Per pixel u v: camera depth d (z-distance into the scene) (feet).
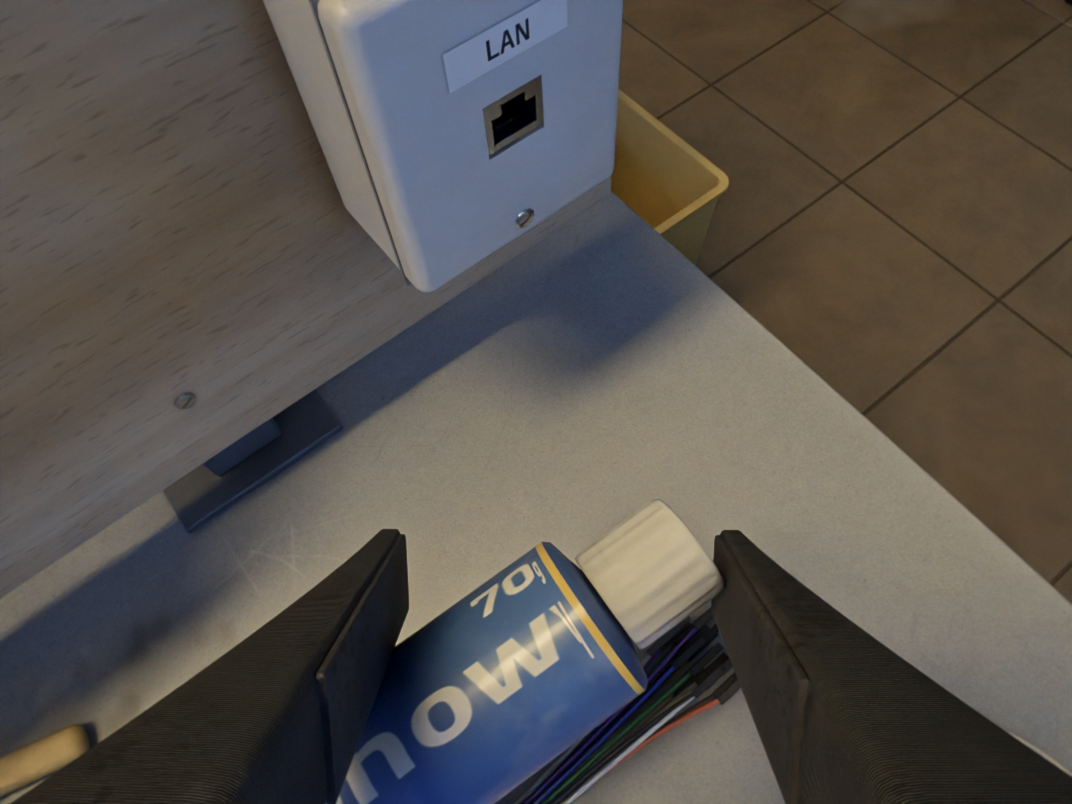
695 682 0.813
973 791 0.219
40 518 0.733
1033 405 3.695
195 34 0.499
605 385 1.001
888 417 3.716
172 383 0.718
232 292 0.684
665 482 0.935
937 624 0.839
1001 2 5.023
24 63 0.447
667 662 0.821
